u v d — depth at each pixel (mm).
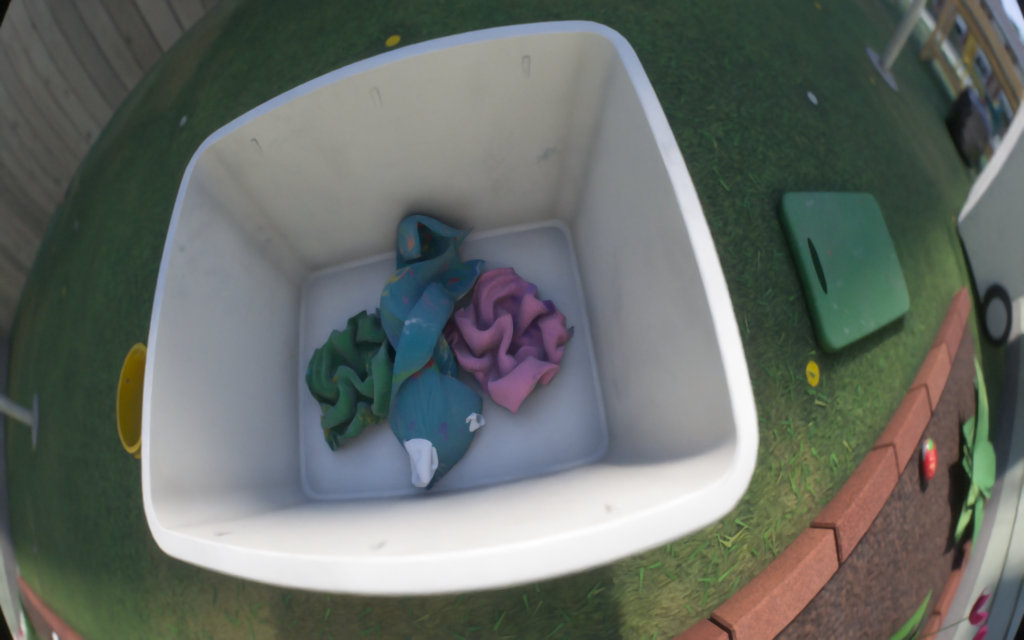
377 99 304
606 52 291
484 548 173
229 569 161
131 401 353
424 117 335
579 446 419
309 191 372
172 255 238
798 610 281
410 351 367
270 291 407
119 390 326
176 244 244
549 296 474
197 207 276
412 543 196
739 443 180
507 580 166
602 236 381
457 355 417
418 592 165
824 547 301
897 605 253
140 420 367
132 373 357
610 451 400
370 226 446
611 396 401
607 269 378
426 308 401
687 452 236
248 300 360
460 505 304
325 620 356
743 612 302
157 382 206
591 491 260
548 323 438
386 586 164
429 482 373
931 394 334
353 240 460
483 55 292
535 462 416
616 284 358
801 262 464
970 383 342
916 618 186
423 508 310
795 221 477
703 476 197
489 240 500
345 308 477
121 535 351
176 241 244
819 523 346
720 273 211
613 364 387
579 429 425
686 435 243
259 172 326
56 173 586
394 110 320
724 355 196
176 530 170
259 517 271
